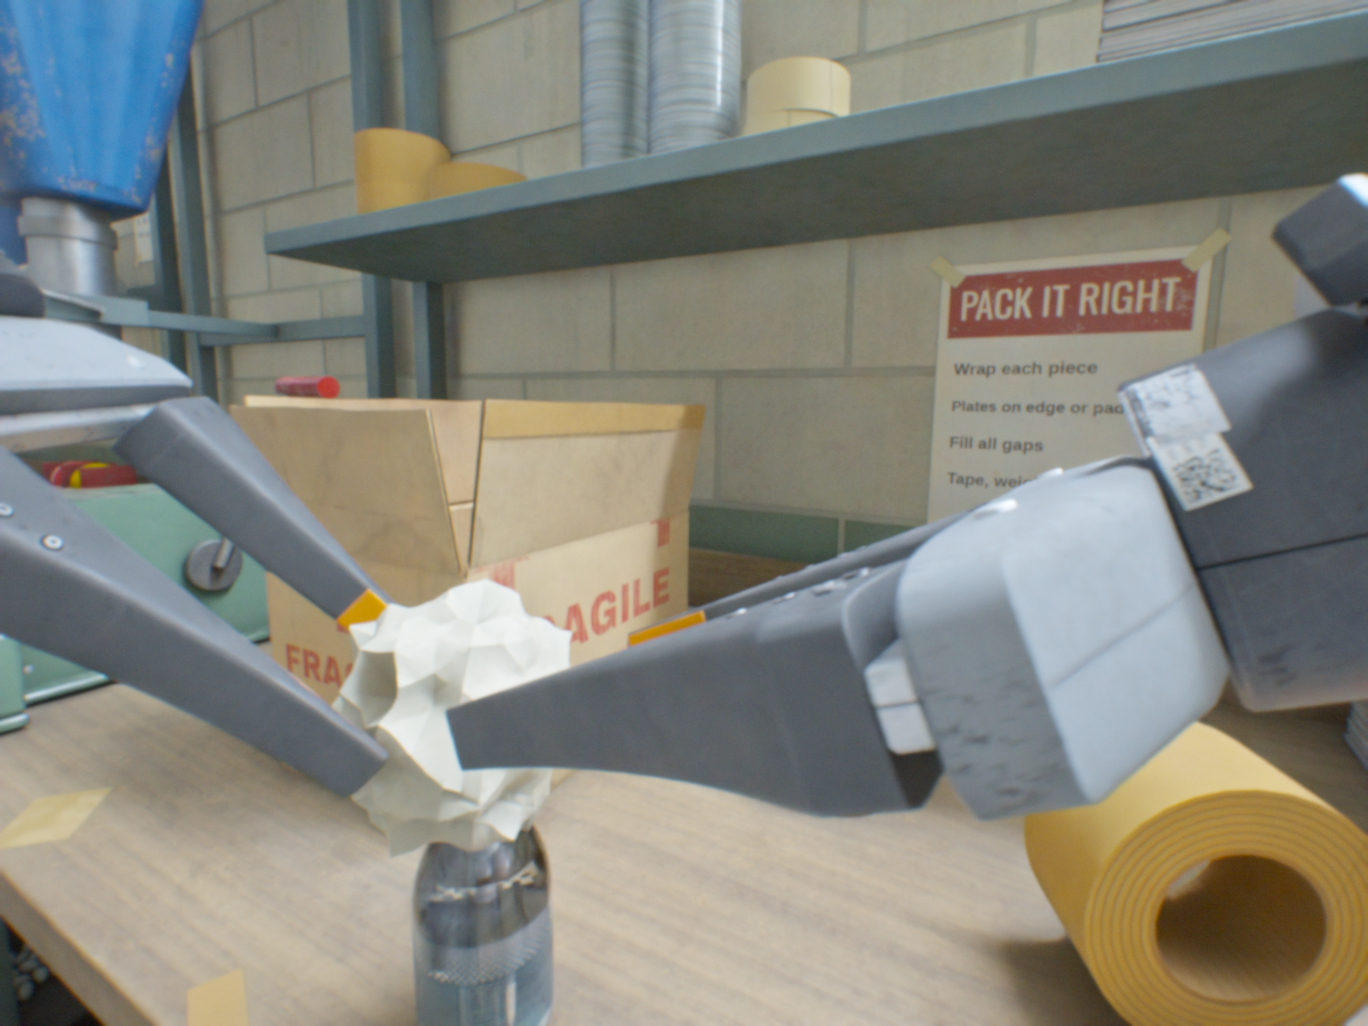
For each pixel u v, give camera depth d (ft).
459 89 4.041
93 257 3.857
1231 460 0.300
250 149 5.165
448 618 0.708
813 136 1.944
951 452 2.874
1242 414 0.306
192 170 5.307
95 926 1.295
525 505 1.554
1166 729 0.242
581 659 1.829
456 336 4.286
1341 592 0.280
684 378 3.492
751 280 3.249
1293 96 1.541
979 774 0.221
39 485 0.511
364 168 3.264
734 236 2.879
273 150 5.022
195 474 0.771
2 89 3.332
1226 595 0.299
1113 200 2.315
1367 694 0.311
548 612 1.691
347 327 4.479
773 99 2.242
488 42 3.891
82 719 2.127
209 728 2.081
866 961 1.239
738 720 0.296
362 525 1.550
